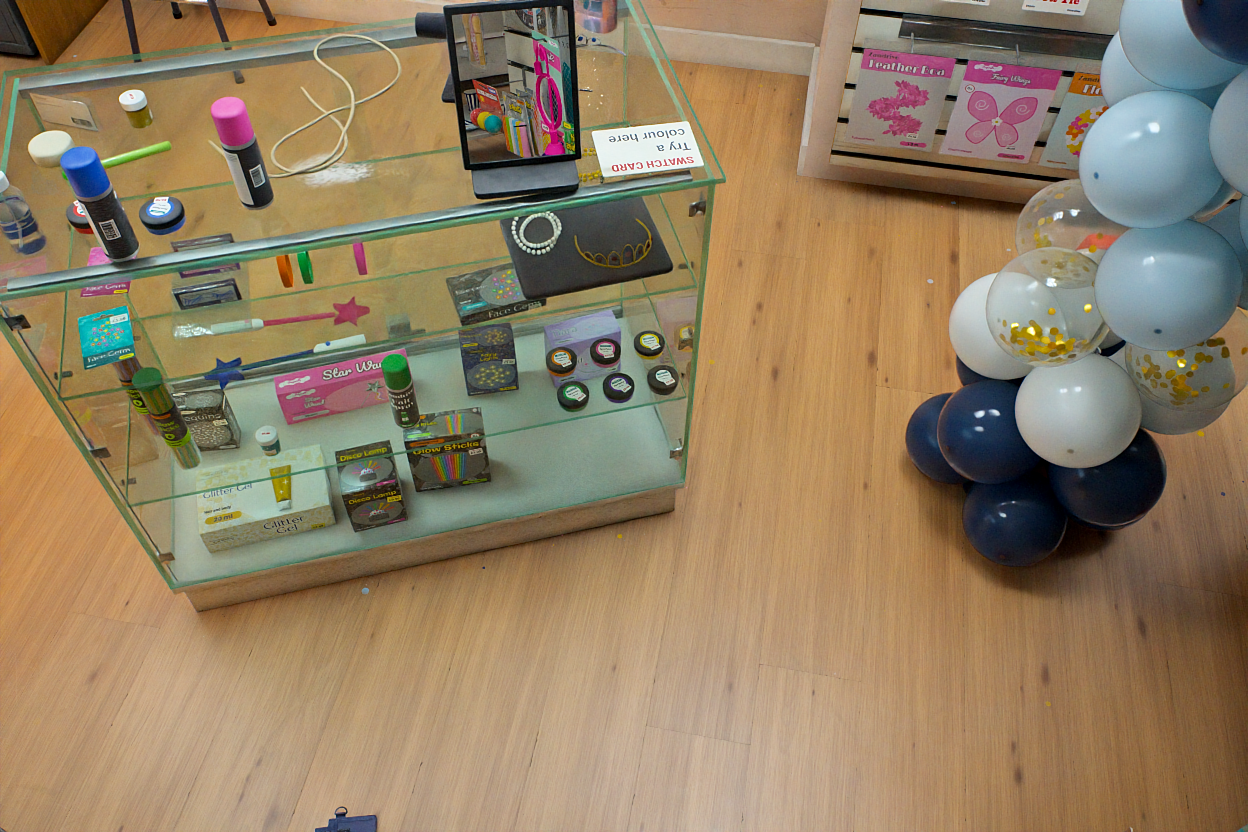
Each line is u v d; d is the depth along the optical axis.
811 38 3.131
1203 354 1.669
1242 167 1.356
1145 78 1.601
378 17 3.334
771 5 3.074
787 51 3.162
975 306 1.934
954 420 2.002
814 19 3.083
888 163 2.766
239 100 1.383
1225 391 1.784
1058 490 1.983
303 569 2.079
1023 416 1.851
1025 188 2.747
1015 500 2.045
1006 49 2.461
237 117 1.371
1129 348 1.774
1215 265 1.529
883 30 2.483
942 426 2.033
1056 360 1.754
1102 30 2.386
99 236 1.387
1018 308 1.897
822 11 3.059
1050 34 2.413
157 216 1.442
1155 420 1.901
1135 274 1.562
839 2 2.519
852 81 2.601
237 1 3.385
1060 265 1.840
